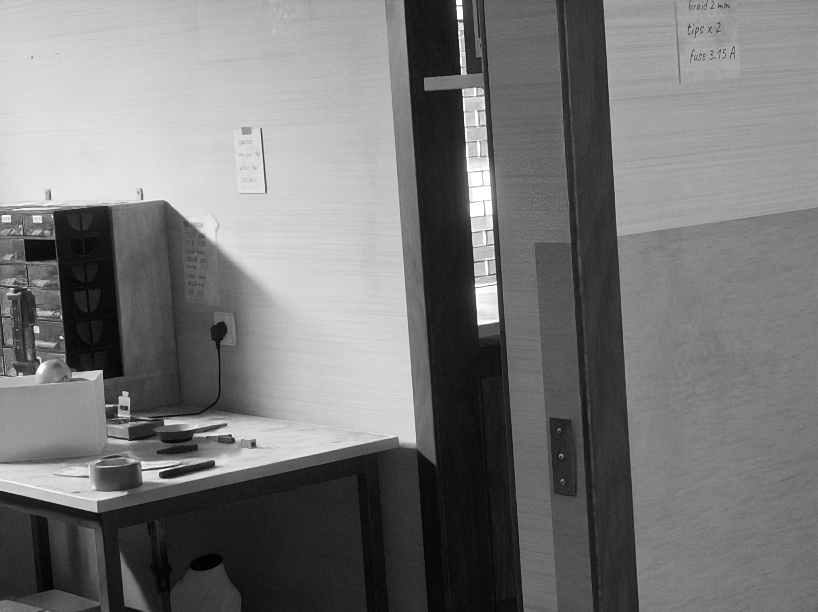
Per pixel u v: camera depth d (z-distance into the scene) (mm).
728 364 2422
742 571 2454
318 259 4412
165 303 4879
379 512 4263
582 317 2242
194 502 3963
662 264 2339
